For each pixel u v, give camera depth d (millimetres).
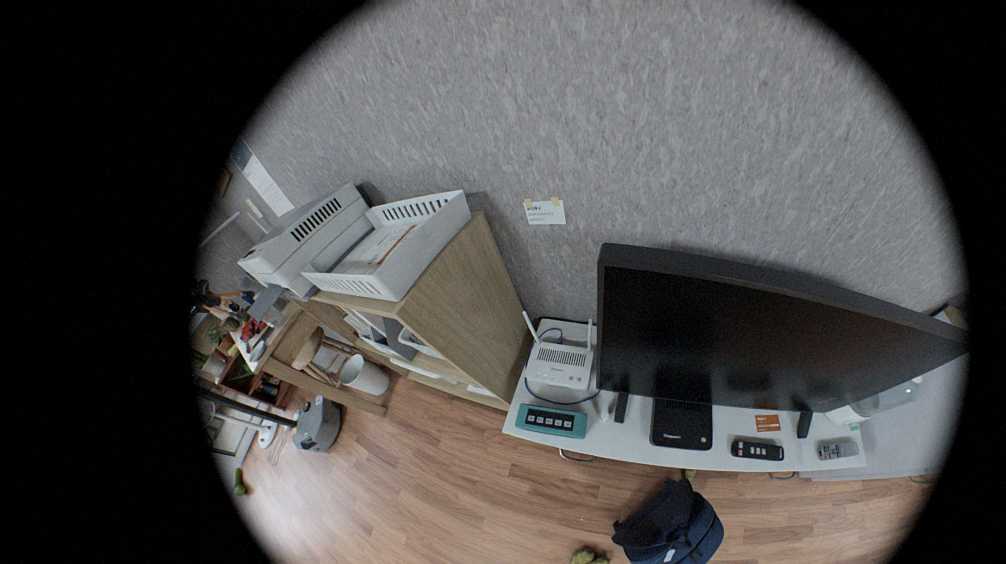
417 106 259
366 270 342
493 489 804
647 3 125
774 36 112
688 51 163
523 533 698
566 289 639
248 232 678
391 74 204
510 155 340
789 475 708
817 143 192
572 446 523
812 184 242
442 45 178
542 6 141
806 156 214
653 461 487
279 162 318
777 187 273
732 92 189
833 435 436
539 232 485
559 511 751
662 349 320
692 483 771
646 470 826
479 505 761
